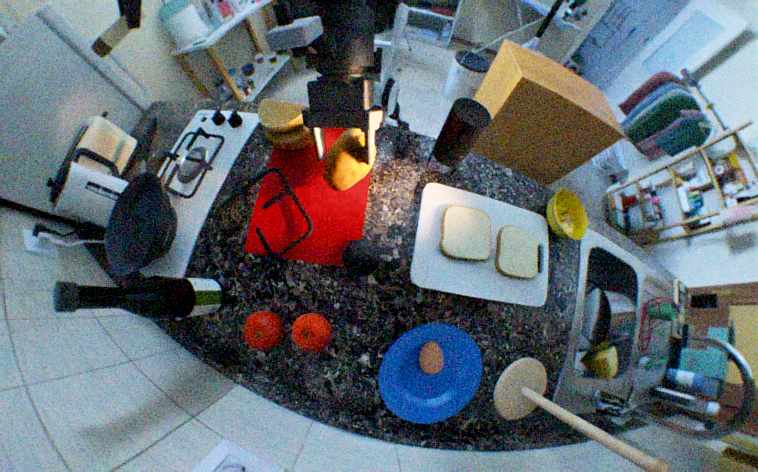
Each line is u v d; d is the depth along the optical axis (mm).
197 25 665
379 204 381
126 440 72
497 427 281
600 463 142
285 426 221
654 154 831
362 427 257
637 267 354
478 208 371
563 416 178
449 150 304
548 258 362
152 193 329
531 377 293
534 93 723
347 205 379
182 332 295
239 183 354
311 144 401
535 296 332
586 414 268
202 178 371
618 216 1217
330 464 177
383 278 351
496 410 291
